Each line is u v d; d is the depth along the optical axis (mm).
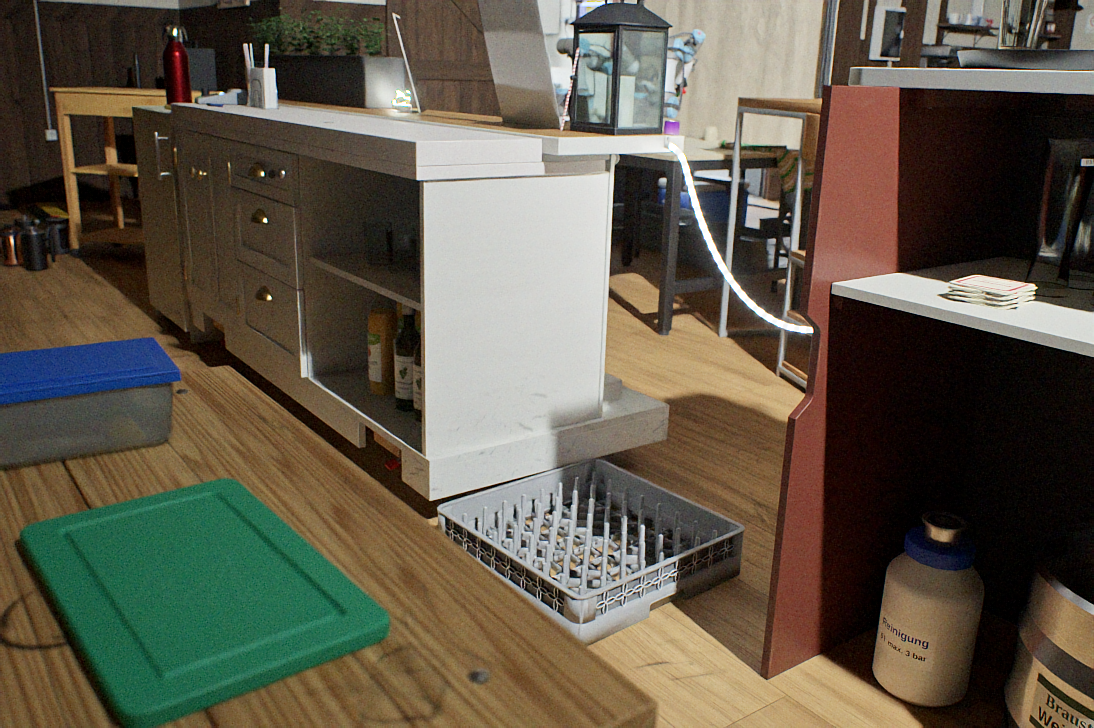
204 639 526
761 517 2400
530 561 2075
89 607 553
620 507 2394
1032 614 1456
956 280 1479
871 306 1651
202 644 521
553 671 527
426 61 6329
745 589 2060
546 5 8645
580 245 2302
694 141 4691
